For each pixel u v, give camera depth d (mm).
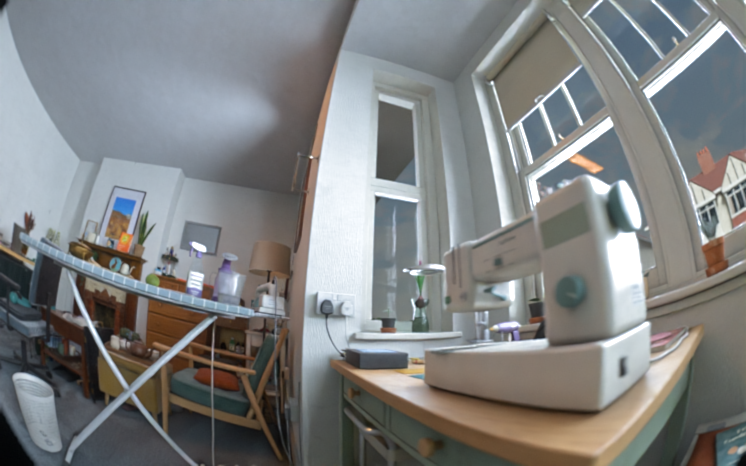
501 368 318
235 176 3368
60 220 2182
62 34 796
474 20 1377
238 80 1960
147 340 2092
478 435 219
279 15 1471
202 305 847
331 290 1085
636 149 697
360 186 1300
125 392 599
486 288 463
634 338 218
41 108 1319
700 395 234
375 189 1477
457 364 409
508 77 1416
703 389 234
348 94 1487
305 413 858
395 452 564
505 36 1338
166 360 764
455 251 543
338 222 1201
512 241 407
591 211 266
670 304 441
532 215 375
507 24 1294
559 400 218
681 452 180
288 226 3668
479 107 1535
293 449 1071
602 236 251
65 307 1726
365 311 1198
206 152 2848
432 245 1436
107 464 320
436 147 1641
